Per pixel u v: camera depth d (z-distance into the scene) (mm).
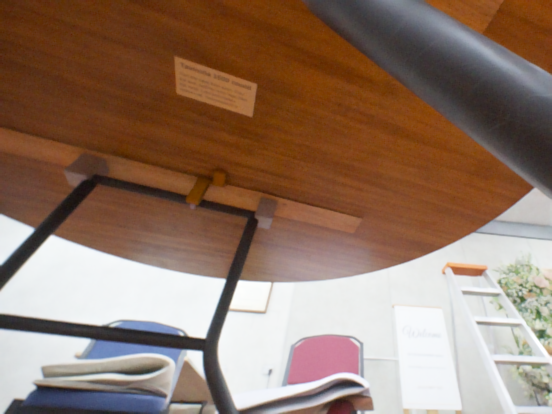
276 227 778
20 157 613
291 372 1447
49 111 534
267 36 439
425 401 1796
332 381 940
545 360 1696
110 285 3238
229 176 646
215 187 666
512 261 4371
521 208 4698
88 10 417
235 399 993
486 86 74
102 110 532
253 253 871
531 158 71
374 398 2864
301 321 3267
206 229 788
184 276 3443
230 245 842
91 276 3273
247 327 3160
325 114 533
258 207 665
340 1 99
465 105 78
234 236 810
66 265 3314
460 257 4267
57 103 522
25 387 2533
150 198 701
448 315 3600
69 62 470
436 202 701
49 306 2998
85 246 853
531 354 2425
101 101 519
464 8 407
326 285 3620
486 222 754
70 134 570
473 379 3130
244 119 542
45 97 514
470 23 420
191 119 543
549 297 2796
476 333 1817
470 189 668
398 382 2995
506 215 4822
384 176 642
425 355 1987
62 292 3110
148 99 515
